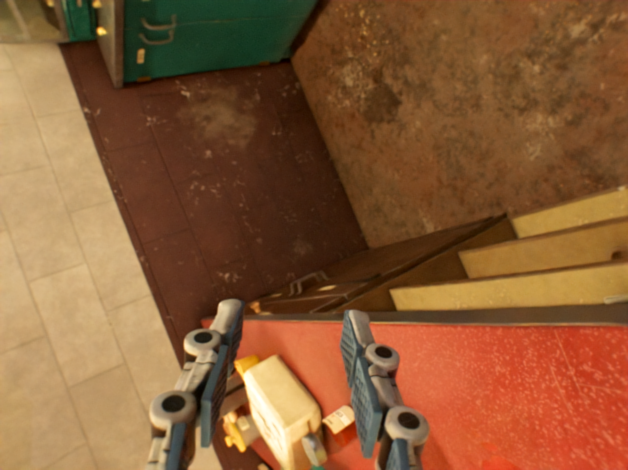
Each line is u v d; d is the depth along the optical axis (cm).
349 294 87.6
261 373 76.4
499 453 34.9
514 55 108.8
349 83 171.4
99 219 147.9
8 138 140.2
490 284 65.8
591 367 24.9
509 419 32.5
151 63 155.1
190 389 14.4
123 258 148.6
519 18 104.2
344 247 192.7
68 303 137.3
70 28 140.2
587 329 24.4
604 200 91.9
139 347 144.2
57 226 141.1
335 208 195.5
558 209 102.2
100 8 132.4
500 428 33.8
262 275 170.9
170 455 11.5
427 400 41.8
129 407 138.4
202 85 178.7
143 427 138.8
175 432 12.3
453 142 136.2
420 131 146.9
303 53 192.5
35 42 140.5
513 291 62.4
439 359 37.9
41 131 145.4
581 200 96.5
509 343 30.1
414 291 83.2
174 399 13.5
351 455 65.6
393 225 177.4
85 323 138.3
